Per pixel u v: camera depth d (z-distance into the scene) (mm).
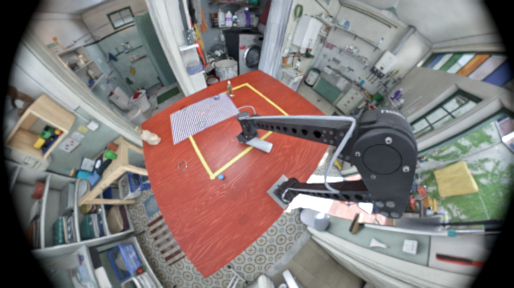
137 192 794
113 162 424
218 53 1433
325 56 2286
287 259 786
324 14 1101
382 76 1333
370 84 1767
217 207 423
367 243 335
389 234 253
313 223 821
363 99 1872
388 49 992
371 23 934
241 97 870
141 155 909
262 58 1448
